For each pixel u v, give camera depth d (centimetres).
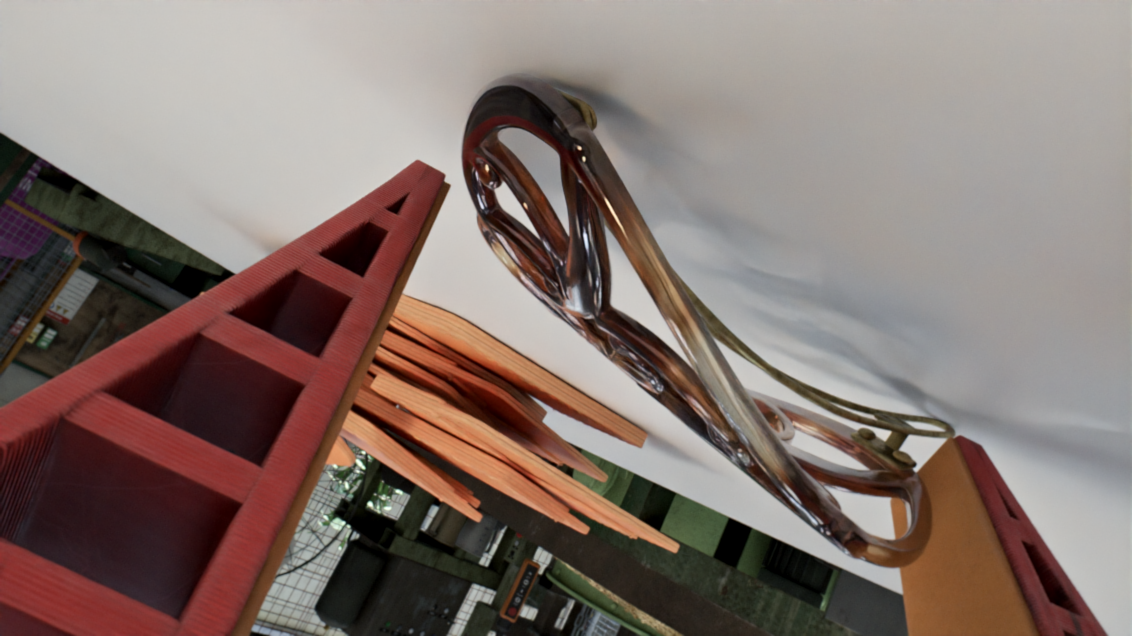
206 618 5.1
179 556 6.1
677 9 6.6
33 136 54.1
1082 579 20.2
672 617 125.8
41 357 527.7
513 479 32.1
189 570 6.2
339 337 7.7
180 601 6.3
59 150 53.4
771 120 7.4
